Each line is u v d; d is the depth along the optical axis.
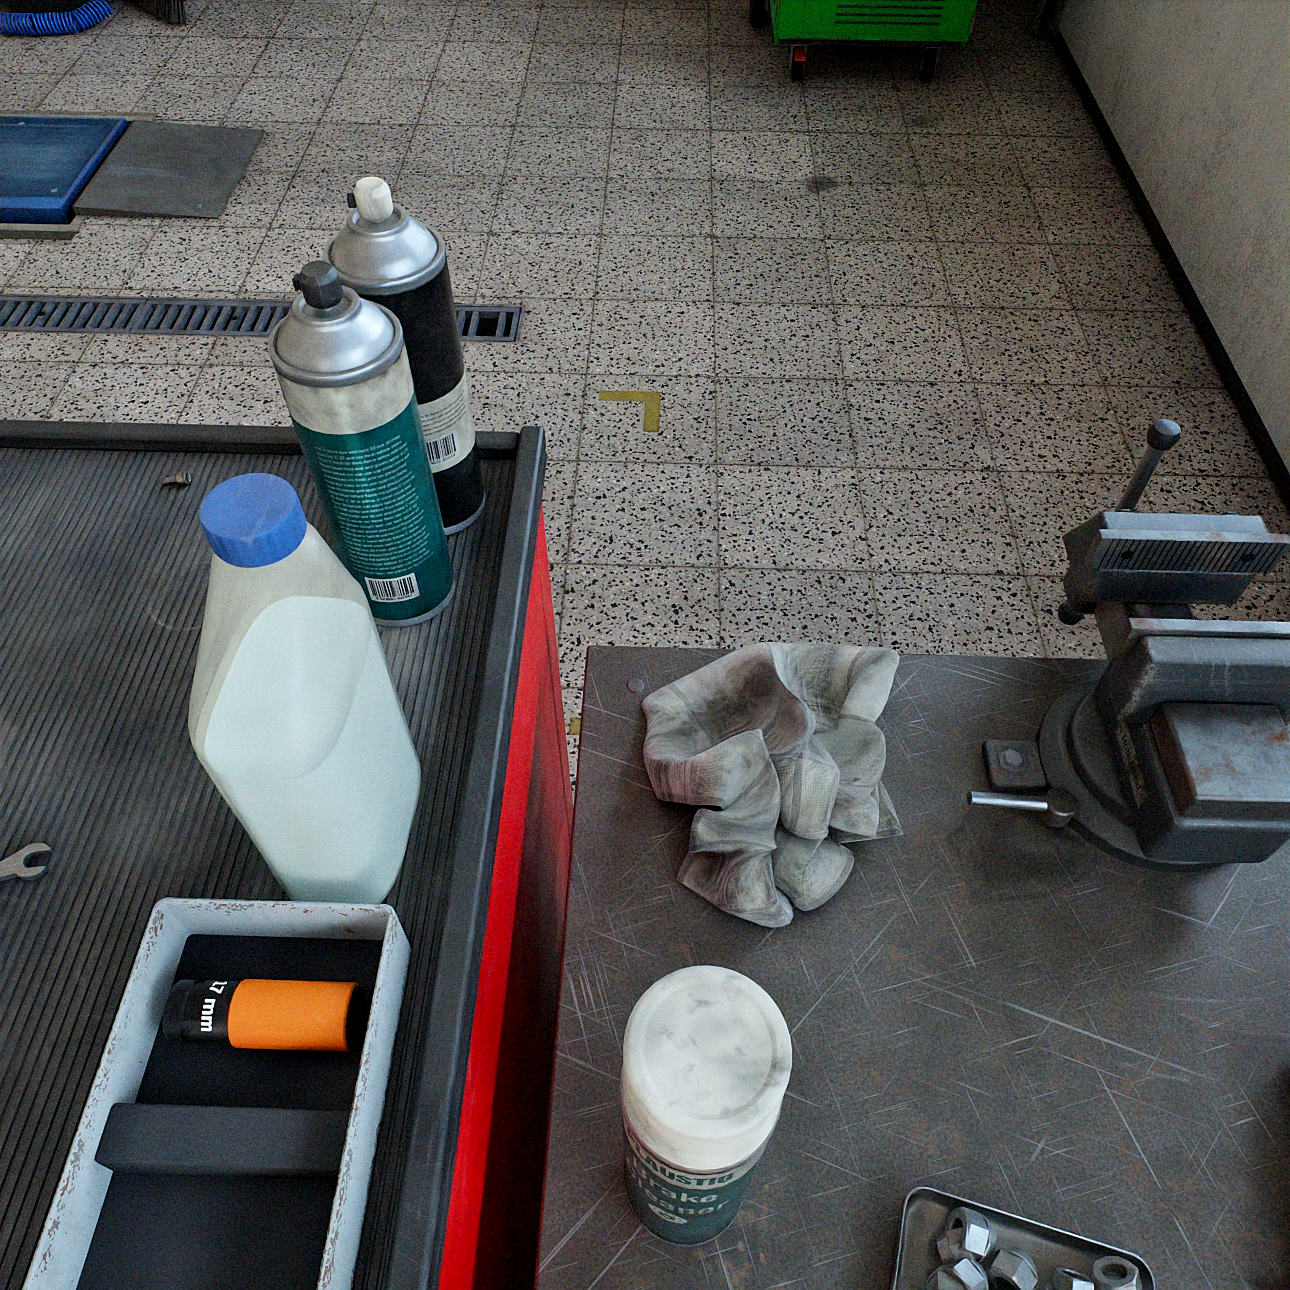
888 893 0.682
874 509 2.123
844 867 0.680
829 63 3.413
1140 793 0.659
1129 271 2.664
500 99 3.245
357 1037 0.479
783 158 3.021
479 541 0.700
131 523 0.709
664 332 2.494
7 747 0.597
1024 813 0.720
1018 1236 0.558
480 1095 0.582
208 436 0.746
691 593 1.980
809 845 0.678
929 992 0.642
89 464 0.746
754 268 2.666
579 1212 0.566
